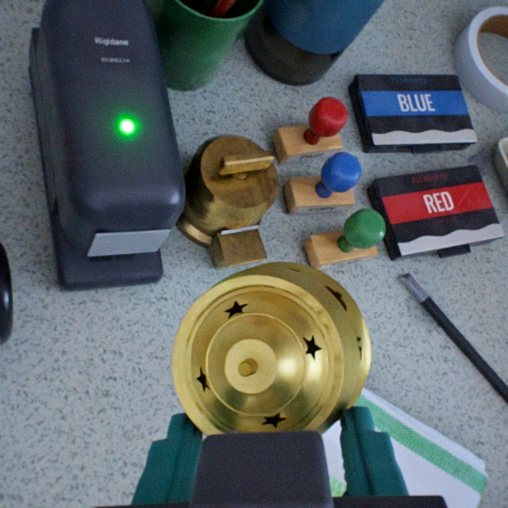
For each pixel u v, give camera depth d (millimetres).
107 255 497
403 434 518
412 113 635
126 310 510
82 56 444
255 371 243
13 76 543
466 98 688
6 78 541
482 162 667
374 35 677
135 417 487
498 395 587
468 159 663
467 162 662
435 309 588
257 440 192
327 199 574
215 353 256
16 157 522
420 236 593
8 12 560
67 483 461
